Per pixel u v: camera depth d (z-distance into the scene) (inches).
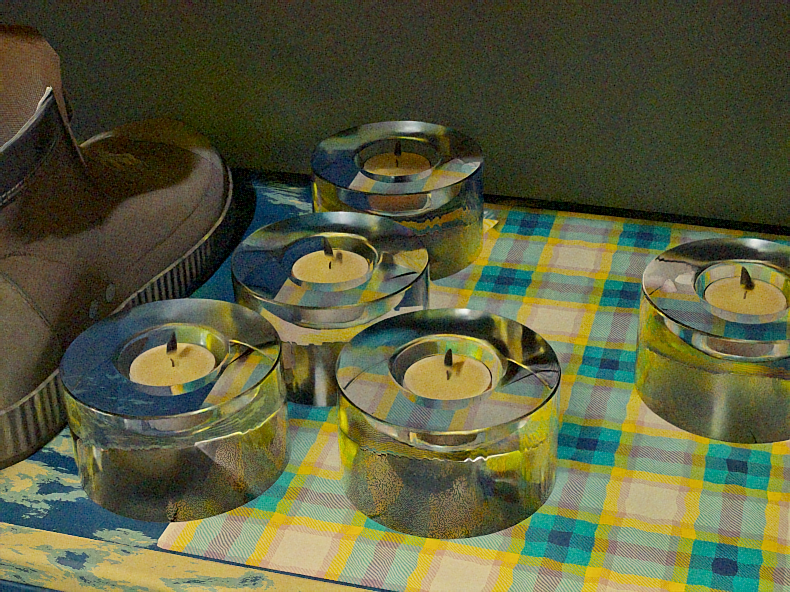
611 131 33.09
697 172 33.00
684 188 33.30
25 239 24.99
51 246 25.75
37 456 26.03
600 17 31.78
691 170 33.02
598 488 24.85
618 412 26.79
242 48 34.67
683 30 31.40
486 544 23.64
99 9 35.23
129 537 24.03
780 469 25.19
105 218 27.77
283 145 35.73
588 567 23.10
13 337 24.71
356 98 34.50
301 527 24.11
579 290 30.68
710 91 31.93
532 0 32.02
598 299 30.33
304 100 34.92
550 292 30.63
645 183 33.51
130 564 22.73
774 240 32.42
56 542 23.23
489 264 31.74
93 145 32.25
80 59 36.11
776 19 30.70
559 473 25.23
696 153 32.77
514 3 32.17
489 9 32.41
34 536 23.37
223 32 34.60
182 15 34.67
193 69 35.35
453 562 23.28
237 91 35.32
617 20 31.71
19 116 26.87
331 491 24.93
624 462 25.47
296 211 34.21
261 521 24.27
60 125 25.86
